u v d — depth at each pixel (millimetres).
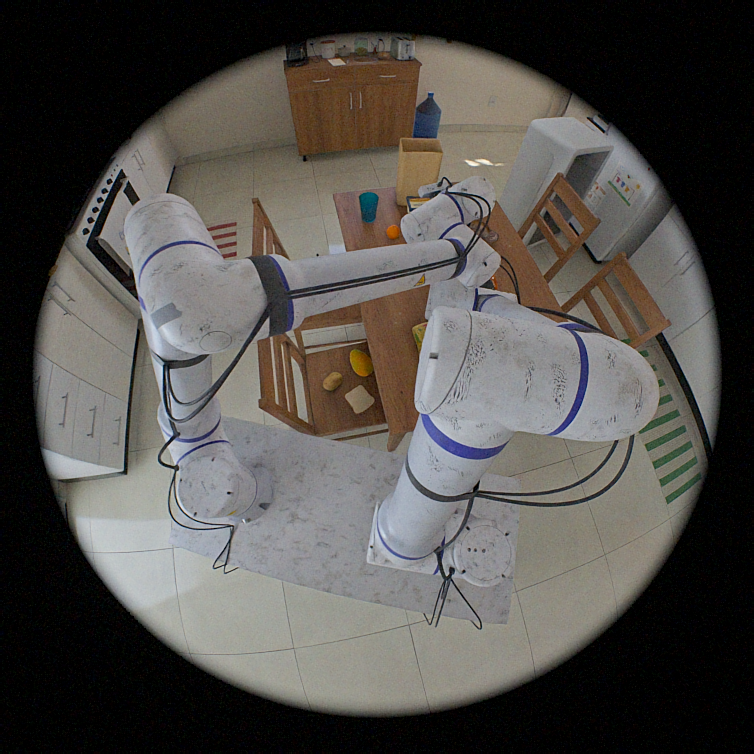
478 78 2541
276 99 2434
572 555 1448
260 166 2700
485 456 346
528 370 264
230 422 1066
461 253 599
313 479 996
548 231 1511
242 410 1729
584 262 2299
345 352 1394
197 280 327
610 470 1634
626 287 1152
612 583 1378
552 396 266
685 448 1681
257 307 364
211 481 718
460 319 283
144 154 1979
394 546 614
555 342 273
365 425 1258
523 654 1250
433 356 281
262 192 2529
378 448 1663
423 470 412
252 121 2564
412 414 962
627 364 265
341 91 2168
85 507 1451
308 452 1032
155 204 375
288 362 1154
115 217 1422
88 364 1328
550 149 1629
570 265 2276
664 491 1572
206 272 335
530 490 1588
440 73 2469
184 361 530
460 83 2583
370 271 474
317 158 2758
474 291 804
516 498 985
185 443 738
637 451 1680
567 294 2150
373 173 2666
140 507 1483
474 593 866
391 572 889
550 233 1501
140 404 1720
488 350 267
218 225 2337
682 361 1774
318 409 1280
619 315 1207
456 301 802
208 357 586
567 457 1664
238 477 757
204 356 564
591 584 1383
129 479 1539
